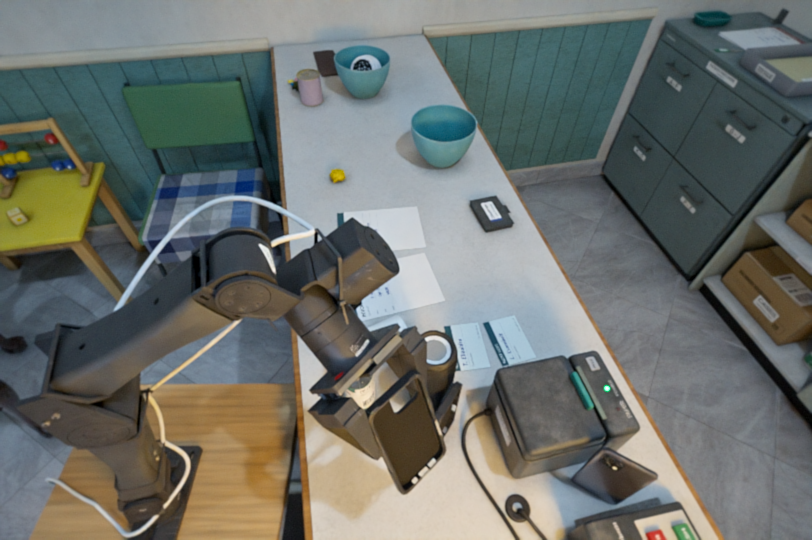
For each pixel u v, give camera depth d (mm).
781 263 1893
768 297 1864
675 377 1879
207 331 413
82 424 449
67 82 1698
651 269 2263
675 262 2269
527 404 686
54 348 425
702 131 1949
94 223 2187
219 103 1753
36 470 1595
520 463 684
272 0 1654
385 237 1094
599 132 2502
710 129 1909
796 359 1825
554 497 726
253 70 1817
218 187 1862
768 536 1511
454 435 787
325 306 449
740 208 1849
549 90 2217
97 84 1728
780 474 1639
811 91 1609
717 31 1972
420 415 528
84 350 417
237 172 1928
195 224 1719
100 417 449
